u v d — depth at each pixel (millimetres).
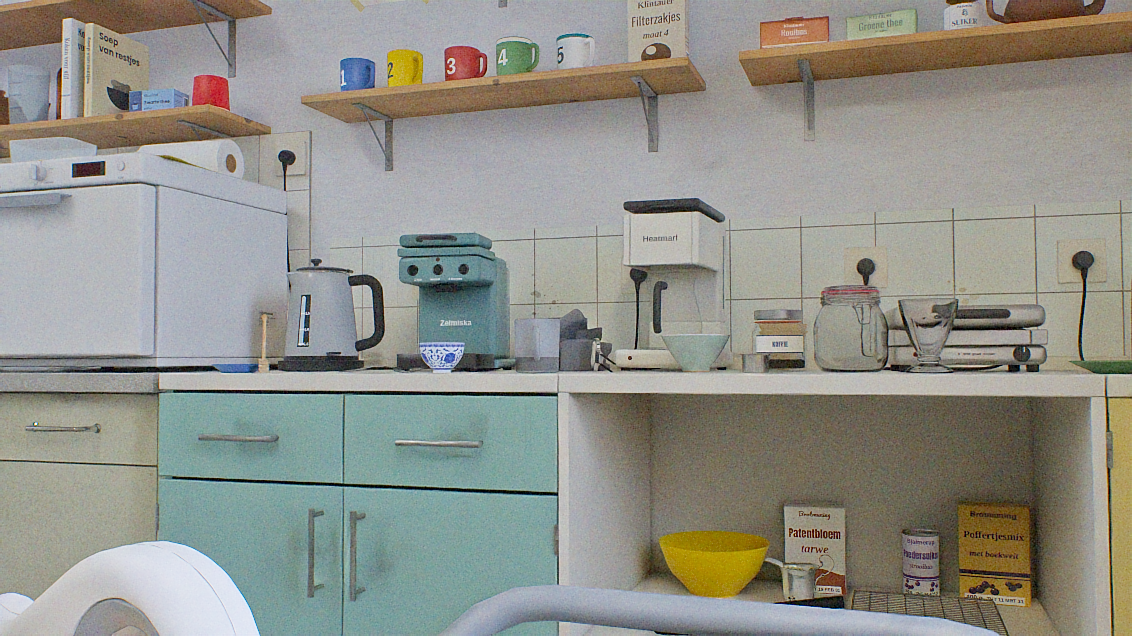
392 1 2386
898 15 1904
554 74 2034
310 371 2010
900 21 1901
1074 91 1904
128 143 2589
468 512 1631
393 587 1670
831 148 2046
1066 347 1887
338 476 1711
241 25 2525
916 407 1952
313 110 2447
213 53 2549
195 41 2569
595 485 1721
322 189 2431
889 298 1992
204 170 2097
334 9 2438
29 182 2008
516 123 2273
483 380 1631
